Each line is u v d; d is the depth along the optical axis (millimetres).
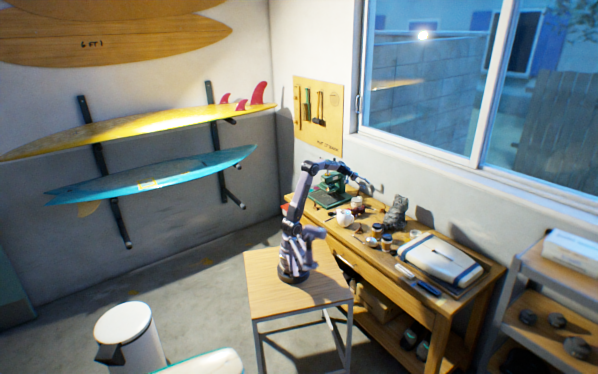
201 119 2558
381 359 2330
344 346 2429
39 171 2522
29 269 2707
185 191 3274
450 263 1783
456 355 2115
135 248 3173
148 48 2658
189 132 3097
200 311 2752
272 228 3839
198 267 3250
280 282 1964
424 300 1696
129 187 2486
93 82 2531
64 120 2506
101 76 2548
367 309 2452
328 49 2602
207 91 3036
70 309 2801
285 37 3037
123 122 2480
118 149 2792
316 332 2543
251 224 3902
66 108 2488
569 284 1309
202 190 3379
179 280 3091
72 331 2598
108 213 2919
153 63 2726
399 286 1909
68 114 2508
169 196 3195
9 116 2314
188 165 2848
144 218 3124
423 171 2162
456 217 2049
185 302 2845
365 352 2382
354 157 2691
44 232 2680
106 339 1837
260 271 2055
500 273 1827
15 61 2228
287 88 3239
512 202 1743
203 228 3538
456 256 1834
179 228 3373
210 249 3506
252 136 3506
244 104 2803
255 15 3087
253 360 2343
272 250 2241
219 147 3295
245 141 3478
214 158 2984
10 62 2215
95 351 2434
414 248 1906
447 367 2044
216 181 3438
